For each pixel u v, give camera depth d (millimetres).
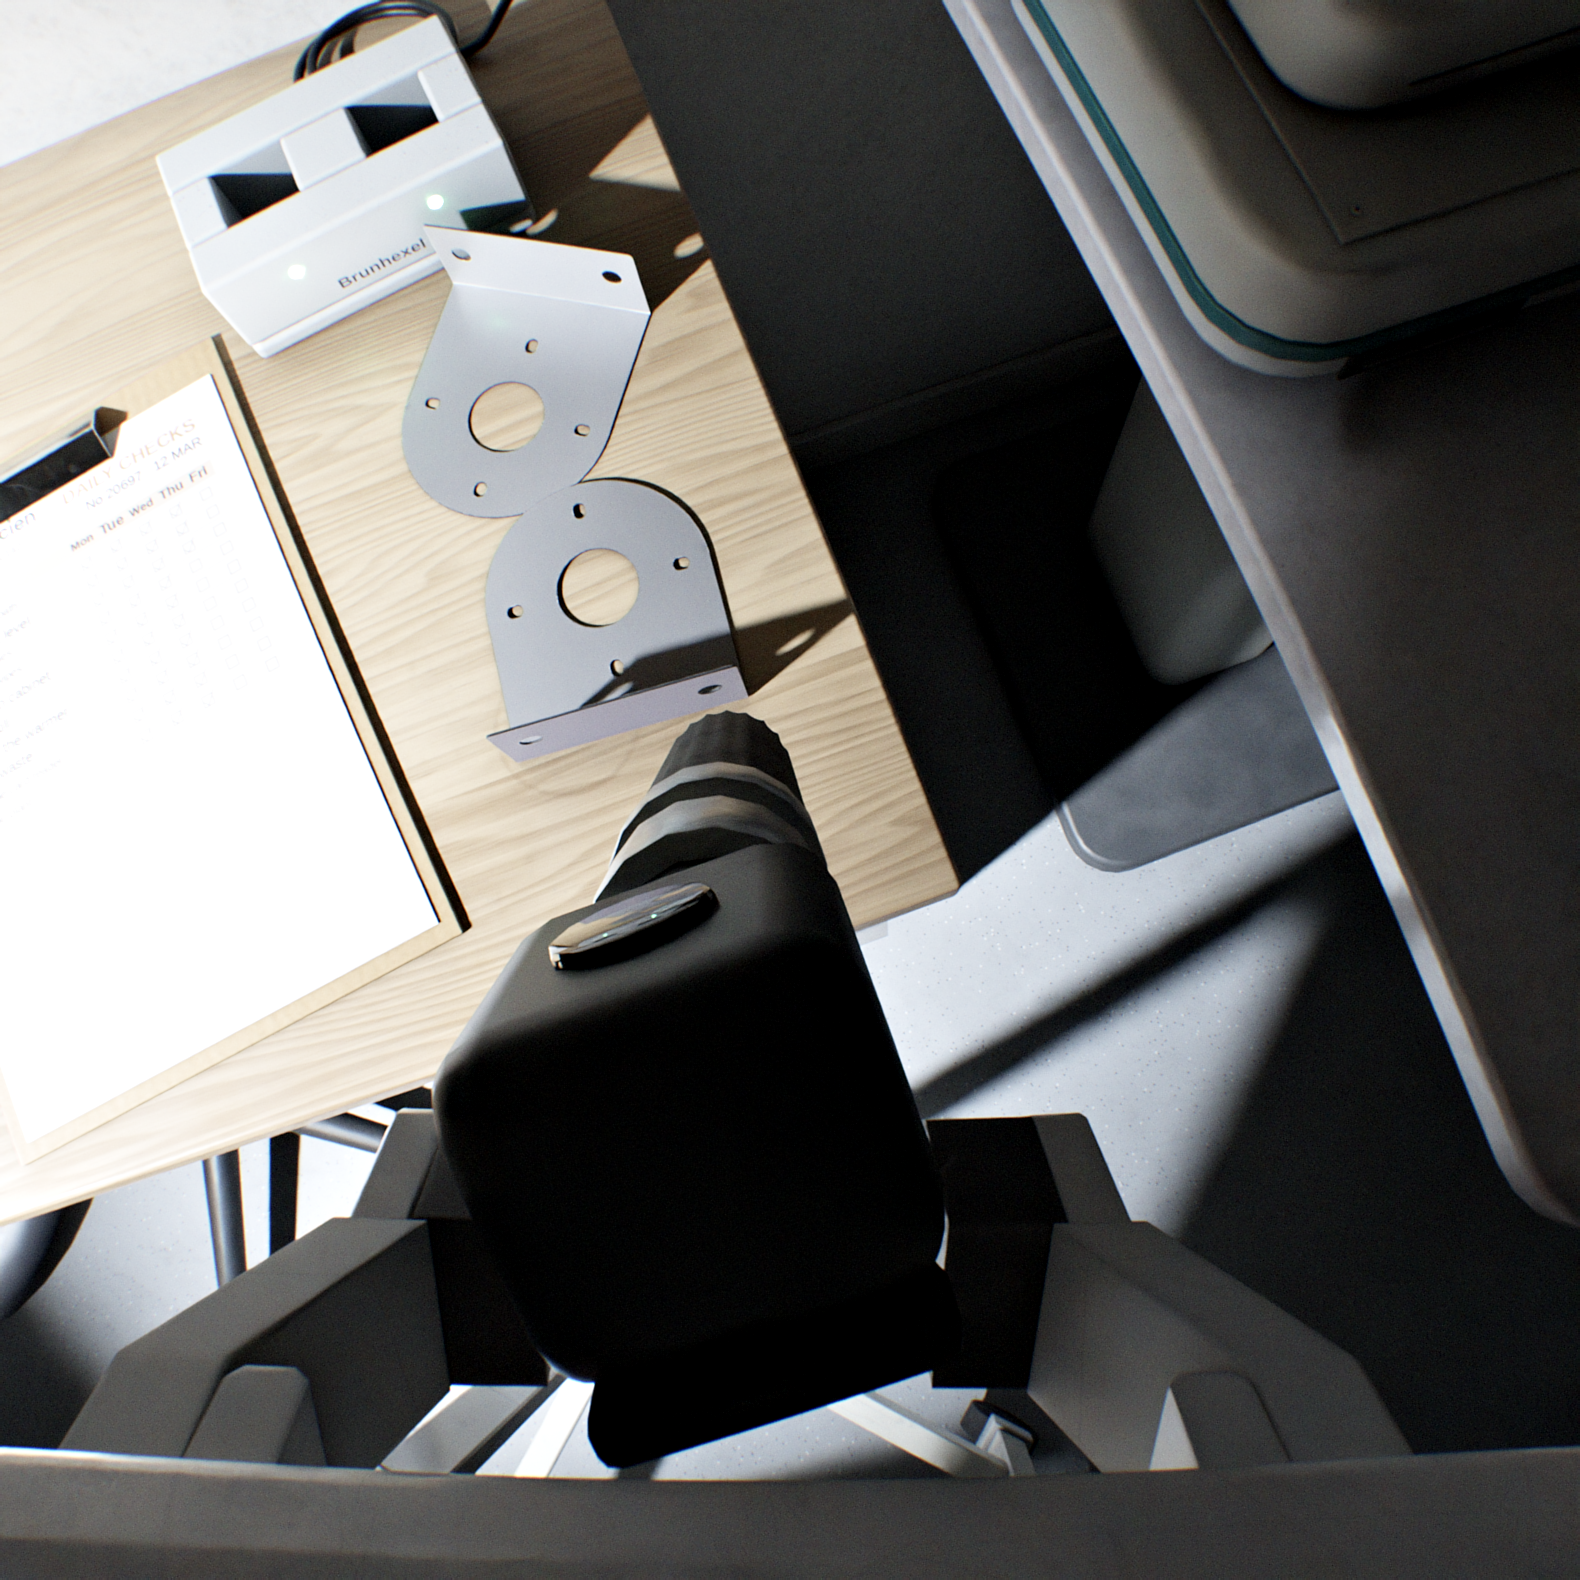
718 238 921
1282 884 1191
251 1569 53
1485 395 466
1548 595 447
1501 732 438
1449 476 460
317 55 592
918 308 1107
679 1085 78
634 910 96
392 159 514
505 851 508
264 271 516
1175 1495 59
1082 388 1320
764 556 523
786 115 816
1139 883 1205
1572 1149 405
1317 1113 1143
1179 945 1189
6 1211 497
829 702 507
